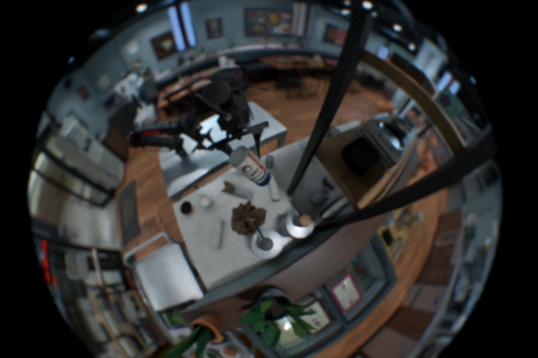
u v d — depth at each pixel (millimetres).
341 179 309
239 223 544
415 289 874
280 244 432
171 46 1217
